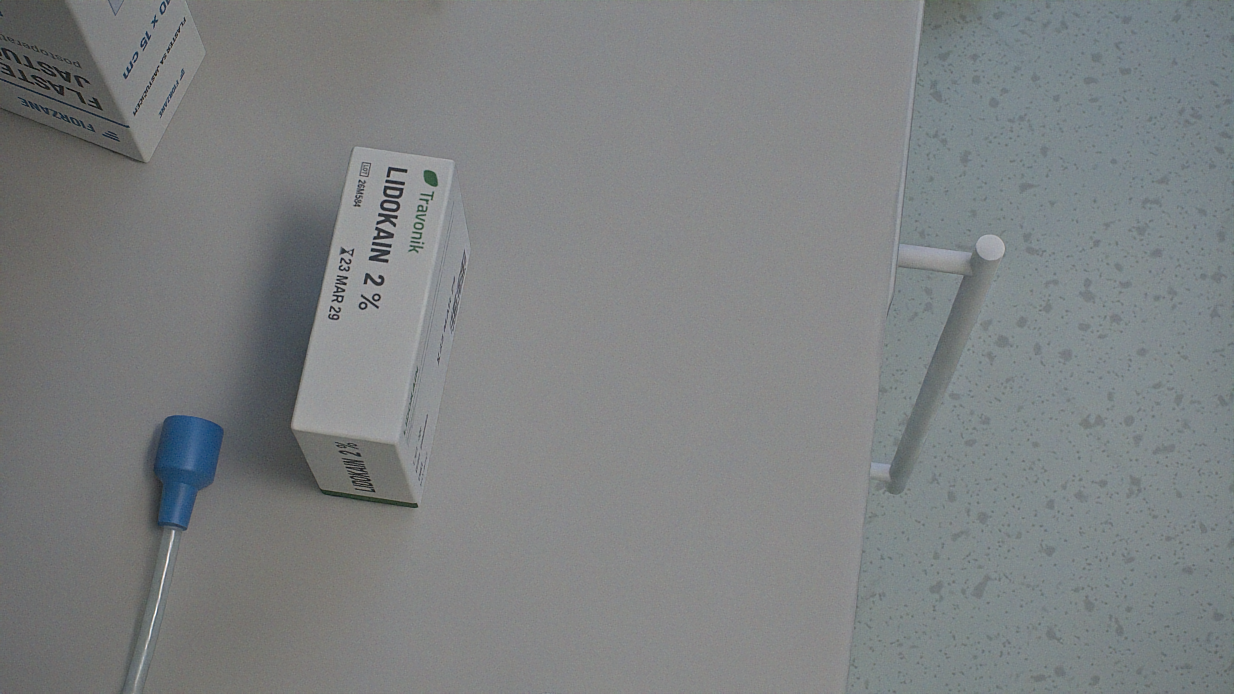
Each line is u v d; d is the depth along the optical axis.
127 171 0.795
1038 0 1.833
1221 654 1.640
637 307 0.775
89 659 0.733
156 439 0.759
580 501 0.750
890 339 1.729
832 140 0.797
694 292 0.777
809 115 0.801
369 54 0.811
